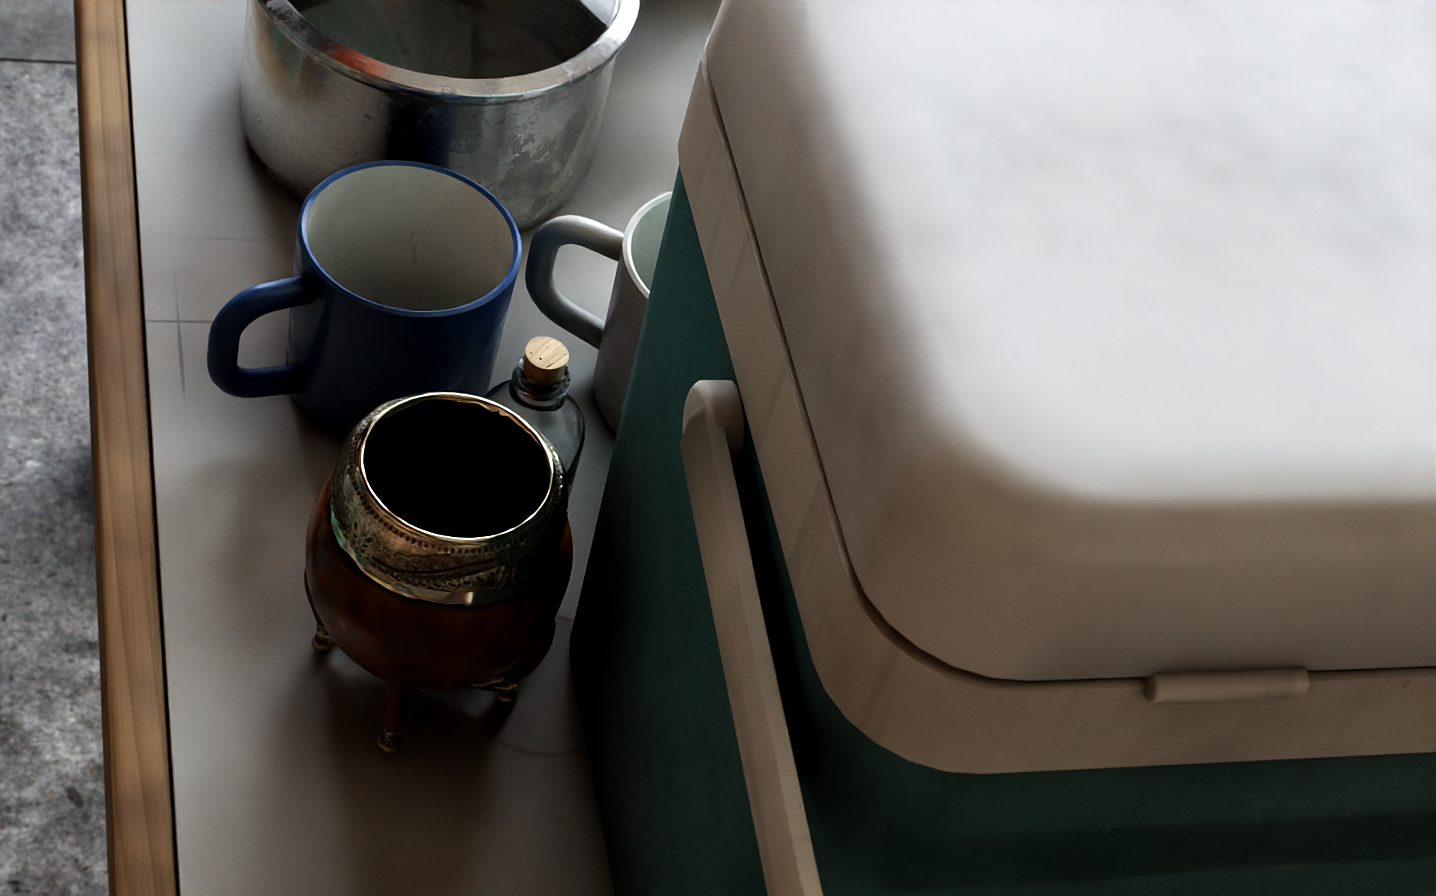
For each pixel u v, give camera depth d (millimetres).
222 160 1001
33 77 2255
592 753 833
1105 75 632
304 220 876
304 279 868
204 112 1018
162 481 882
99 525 866
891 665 560
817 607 586
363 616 765
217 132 1011
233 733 817
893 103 604
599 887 809
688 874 712
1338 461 553
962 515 528
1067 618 539
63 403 2003
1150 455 540
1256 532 537
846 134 594
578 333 954
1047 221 587
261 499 887
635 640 770
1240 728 588
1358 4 682
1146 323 570
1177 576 537
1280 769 610
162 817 789
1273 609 554
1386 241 612
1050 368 552
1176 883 648
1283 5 673
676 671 721
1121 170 607
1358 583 554
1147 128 621
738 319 647
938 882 620
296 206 993
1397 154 638
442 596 757
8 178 2161
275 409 917
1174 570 535
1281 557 542
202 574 858
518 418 788
